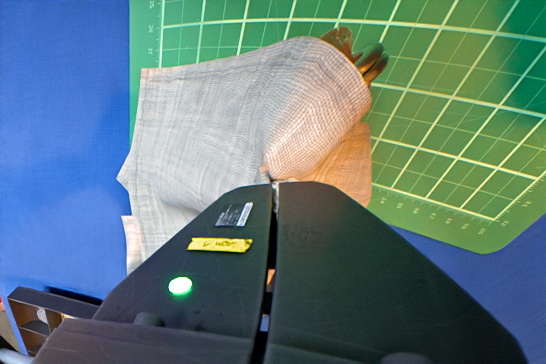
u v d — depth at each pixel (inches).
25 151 7.77
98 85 5.14
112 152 6.70
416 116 2.44
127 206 8.07
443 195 2.92
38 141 7.27
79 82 5.23
